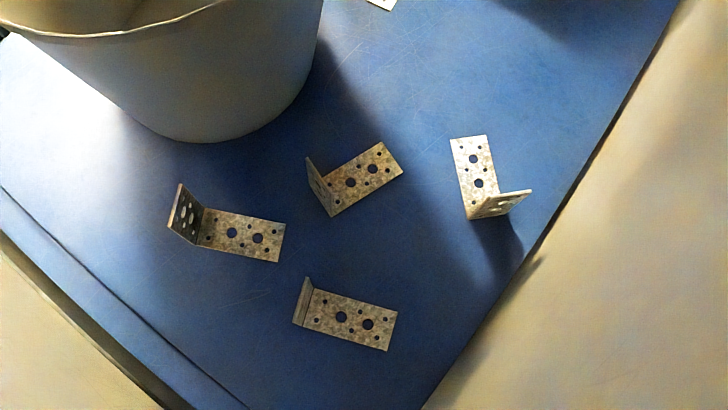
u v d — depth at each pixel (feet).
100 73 1.248
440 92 2.024
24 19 1.342
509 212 1.919
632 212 1.211
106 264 1.821
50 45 1.106
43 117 1.948
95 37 1.009
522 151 1.978
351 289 1.834
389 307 1.823
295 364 1.766
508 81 2.047
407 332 1.805
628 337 0.828
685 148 1.129
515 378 1.208
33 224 1.894
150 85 1.322
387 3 2.101
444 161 1.957
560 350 1.071
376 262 1.859
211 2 2.075
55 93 1.973
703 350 0.608
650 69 2.056
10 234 1.881
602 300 1.040
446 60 2.058
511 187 1.942
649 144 1.426
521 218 1.915
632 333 0.824
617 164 1.630
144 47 1.100
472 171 1.940
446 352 1.792
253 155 1.937
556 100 2.036
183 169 1.916
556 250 1.663
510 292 1.874
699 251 0.782
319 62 2.037
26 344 1.497
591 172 1.917
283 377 1.754
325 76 2.023
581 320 1.075
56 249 1.875
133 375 1.960
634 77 2.078
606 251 1.211
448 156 1.962
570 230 1.662
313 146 1.953
